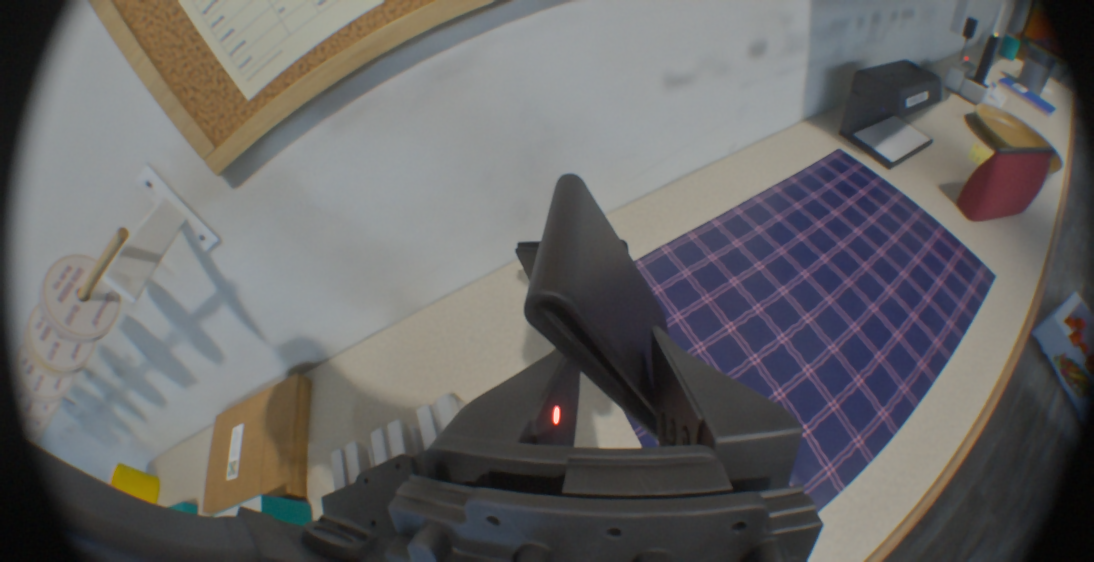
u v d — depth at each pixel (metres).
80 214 0.138
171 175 0.187
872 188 0.343
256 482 0.288
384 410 0.349
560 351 0.103
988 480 0.456
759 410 0.061
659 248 0.386
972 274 0.221
